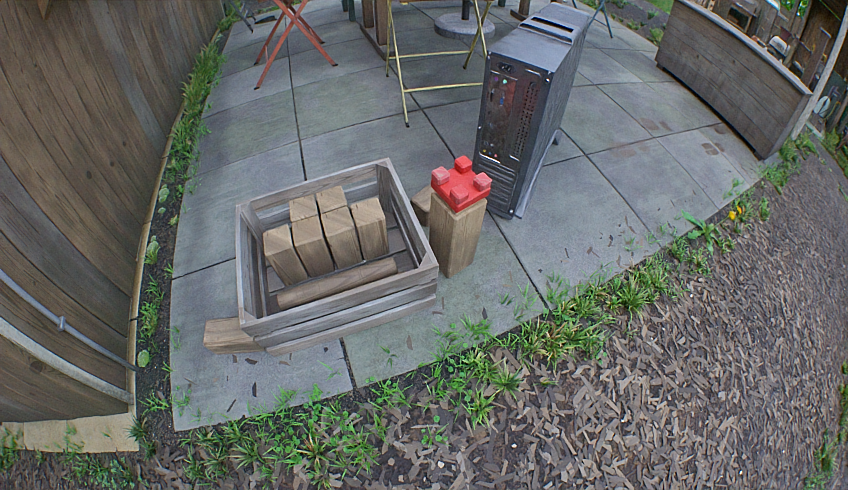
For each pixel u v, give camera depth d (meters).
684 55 1.544
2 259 0.269
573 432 0.609
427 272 0.659
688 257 0.866
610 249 0.894
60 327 0.405
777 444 0.435
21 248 0.333
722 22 1.197
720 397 0.587
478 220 0.721
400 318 0.787
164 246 0.918
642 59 1.871
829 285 0.716
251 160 1.145
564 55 0.632
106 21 0.666
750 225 0.948
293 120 1.288
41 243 0.404
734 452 0.479
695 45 1.422
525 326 0.758
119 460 0.497
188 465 0.538
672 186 1.064
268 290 0.817
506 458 0.587
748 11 3.874
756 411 0.528
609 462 0.552
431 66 1.551
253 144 1.204
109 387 0.525
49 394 0.370
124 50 0.827
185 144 1.222
